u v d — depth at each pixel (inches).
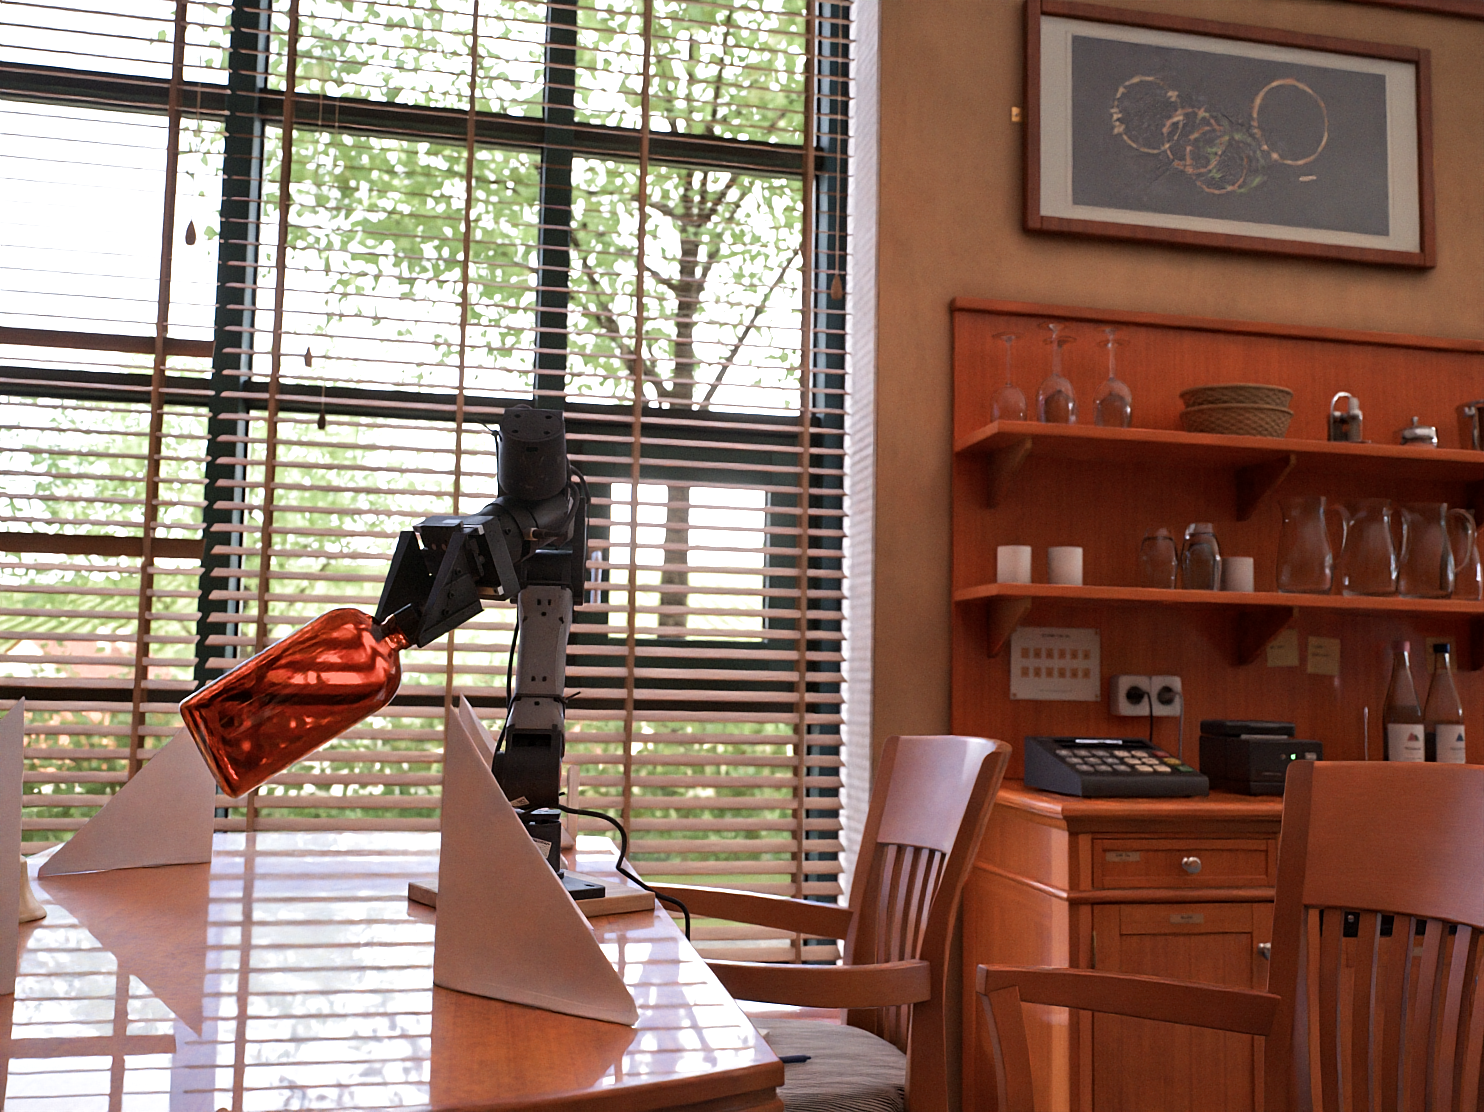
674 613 104.20
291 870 60.03
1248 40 112.13
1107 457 104.70
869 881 77.49
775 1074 31.39
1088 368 106.85
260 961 41.09
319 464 100.70
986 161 107.18
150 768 59.97
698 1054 31.95
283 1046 31.84
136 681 95.75
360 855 65.47
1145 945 83.44
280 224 100.48
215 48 101.70
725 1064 31.16
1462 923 52.95
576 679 108.07
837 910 77.92
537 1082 29.46
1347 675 109.31
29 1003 35.35
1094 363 106.99
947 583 103.52
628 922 49.06
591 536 108.42
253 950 42.68
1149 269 109.36
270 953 42.29
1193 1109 83.18
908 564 103.00
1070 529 105.37
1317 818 59.85
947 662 102.98
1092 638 104.80
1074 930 82.48
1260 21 113.48
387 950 43.14
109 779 95.27
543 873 36.73
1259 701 107.49
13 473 95.57
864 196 108.20
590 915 49.90
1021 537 104.46
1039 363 106.01
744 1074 30.88
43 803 94.17
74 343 97.46
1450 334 114.75
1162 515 107.10
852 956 76.59
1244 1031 58.31
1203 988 58.90
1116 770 87.83
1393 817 57.42
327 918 48.52
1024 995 58.33
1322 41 113.26
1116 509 106.32
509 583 44.56
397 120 108.02
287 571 100.08
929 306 105.13
